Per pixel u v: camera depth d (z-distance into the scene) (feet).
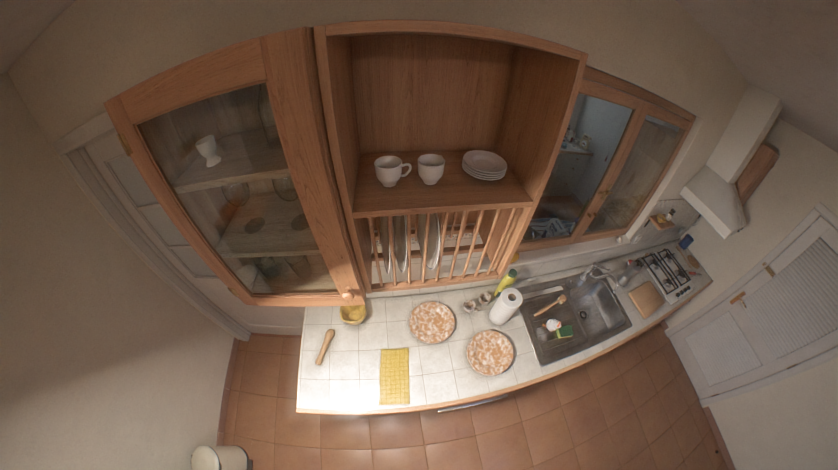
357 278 1.964
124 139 0.687
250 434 3.602
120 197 1.976
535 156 1.650
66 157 1.004
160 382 2.323
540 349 3.377
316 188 1.241
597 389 4.735
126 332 1.953
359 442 4.034
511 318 3.852
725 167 2.491
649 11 1.226
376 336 3.572
